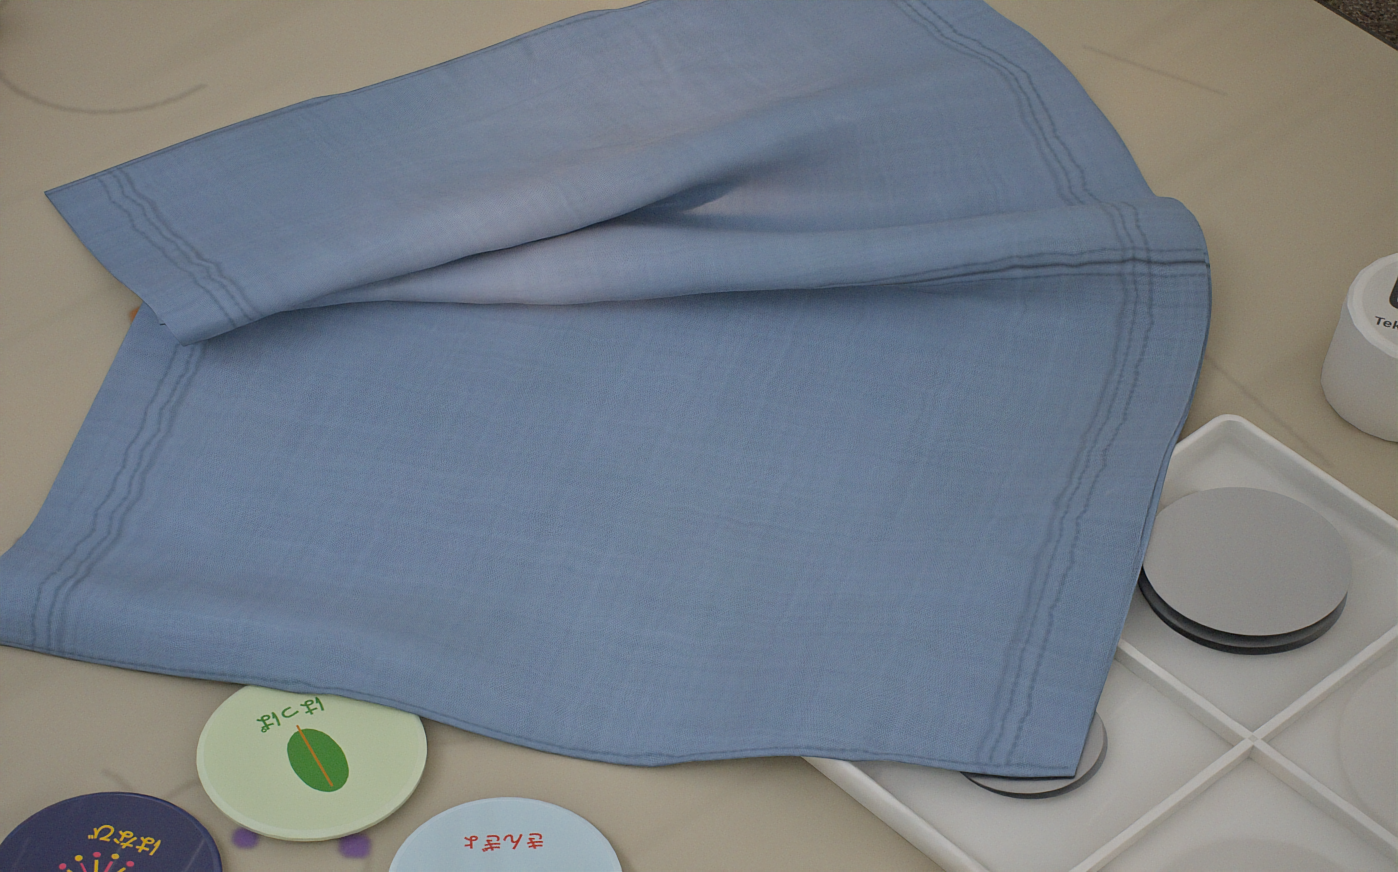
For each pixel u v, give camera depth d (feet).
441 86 3.068
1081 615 2.599
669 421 2.793
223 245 2.873
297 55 3.105
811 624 2.621
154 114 3.049
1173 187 2.999
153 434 2.777
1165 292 2.847
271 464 2.756
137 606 2.595
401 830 2.521
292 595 2.633
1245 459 2.767
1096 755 2.534
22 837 2.485
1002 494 2.715
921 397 2.814
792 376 2.829
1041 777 2.521
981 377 2.831
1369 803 2.536
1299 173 3.013
